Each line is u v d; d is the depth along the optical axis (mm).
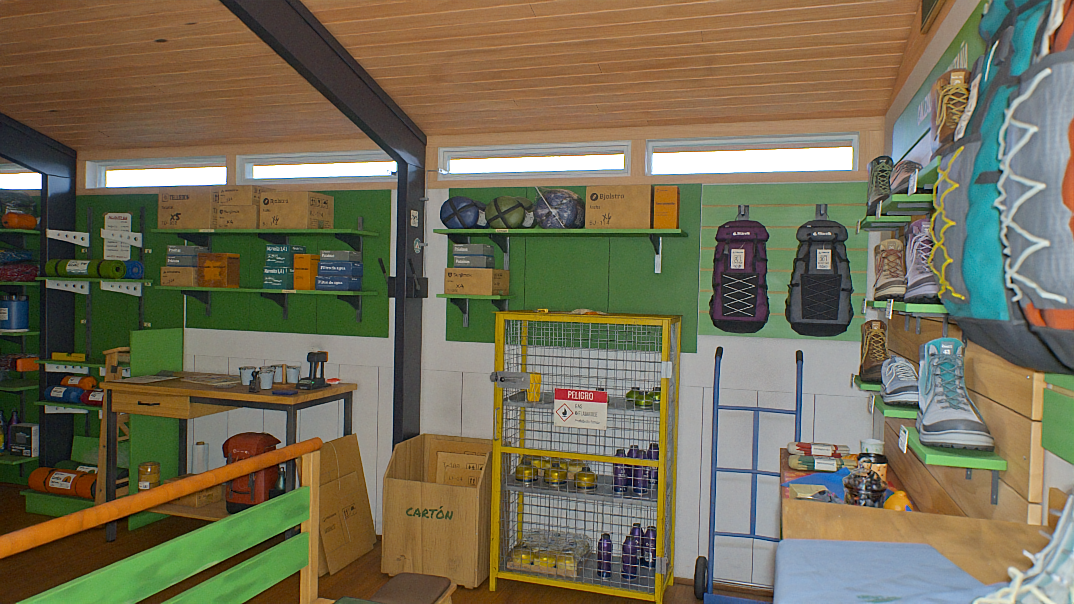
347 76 3250
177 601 1758
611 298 3685
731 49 2930
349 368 4158
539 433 3822
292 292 3938
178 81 3675
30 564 3649
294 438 3627
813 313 3227
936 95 1576
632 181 3649
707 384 3558
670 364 3161
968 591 843
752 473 3319
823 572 920
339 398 4002
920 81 2472
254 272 4332
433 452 3955
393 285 3847
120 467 4519
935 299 1694
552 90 3383
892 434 2665
